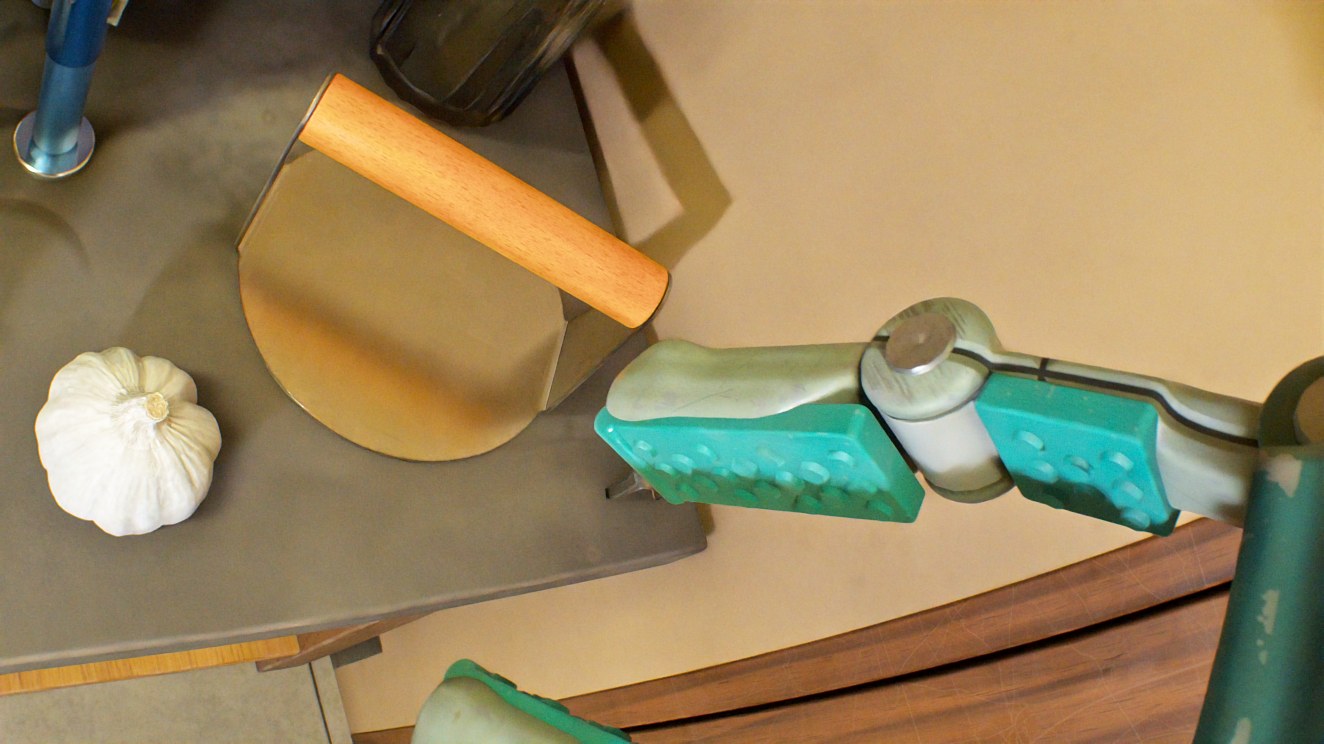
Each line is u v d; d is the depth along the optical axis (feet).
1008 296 0.993
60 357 0.870
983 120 1.001
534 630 1.731
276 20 1.208
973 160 1.016
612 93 1.499
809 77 1.191
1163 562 0.852
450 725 0.274
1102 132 0.890
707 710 1.377
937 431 0.261
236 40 1.155
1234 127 0.774
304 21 1.239
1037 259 0.962
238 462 0.961
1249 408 0.202
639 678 1.502
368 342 1.111
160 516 0.795
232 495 0.943
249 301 1.032
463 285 1.230
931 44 1.045
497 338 1.231
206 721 2.273
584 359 1.198
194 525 0.903
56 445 0.746
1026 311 0.976
